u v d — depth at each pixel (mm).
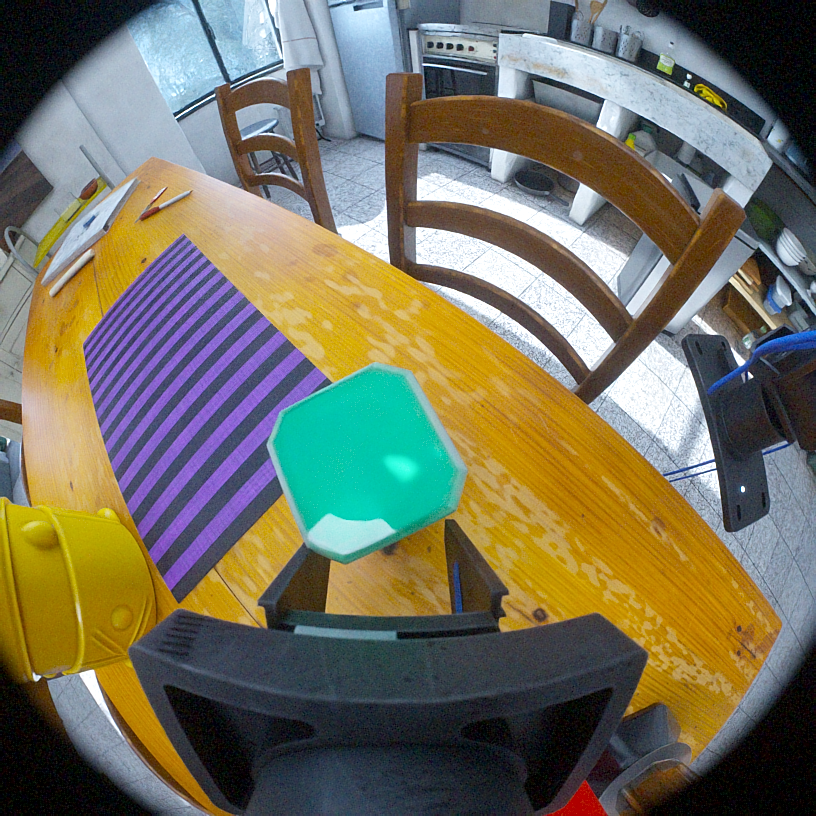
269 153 1735
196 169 1243
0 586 56
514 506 200
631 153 192
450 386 232
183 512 216
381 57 1017
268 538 207
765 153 309
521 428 217
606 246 1240
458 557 108
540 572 183
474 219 395
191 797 137
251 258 305
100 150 692
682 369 999
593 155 223
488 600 71
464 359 238
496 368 233
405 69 1101
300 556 90
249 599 192
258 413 238
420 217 439
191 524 212
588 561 180
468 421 222
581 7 479
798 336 71
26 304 651
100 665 116
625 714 128
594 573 177
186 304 293
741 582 144
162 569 200
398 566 194
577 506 194
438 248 1289
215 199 374
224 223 341
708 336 213
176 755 129
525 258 394
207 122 1221
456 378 234
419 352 243
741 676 104
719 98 402
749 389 152
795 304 633
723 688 107
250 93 468
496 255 1251
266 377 248
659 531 178
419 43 903
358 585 192
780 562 625
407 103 278
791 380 94
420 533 200
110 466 239
